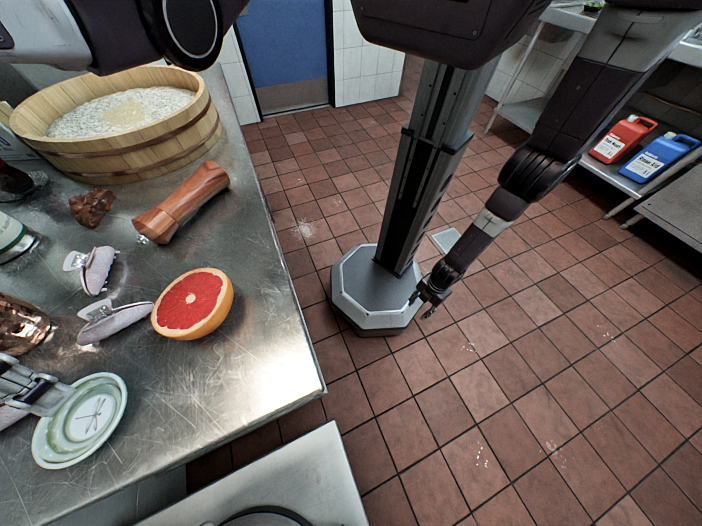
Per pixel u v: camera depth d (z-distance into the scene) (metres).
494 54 0.296
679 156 1.349
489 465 0.920
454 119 0.511
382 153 2.111
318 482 0.569
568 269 1.436
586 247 1.535
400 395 1.050
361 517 0.537
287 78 2.299
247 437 0.960
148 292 0.385
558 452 0.944
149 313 0.365
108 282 0.394
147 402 0.299
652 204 1.427
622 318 1.263
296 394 0.305
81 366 0.321
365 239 1.551
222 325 0.355
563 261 1.469
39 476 0.259
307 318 1.244
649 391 1.069
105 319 0.307
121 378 0.296
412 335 1.202
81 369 0.319
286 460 0.591
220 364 0.325
